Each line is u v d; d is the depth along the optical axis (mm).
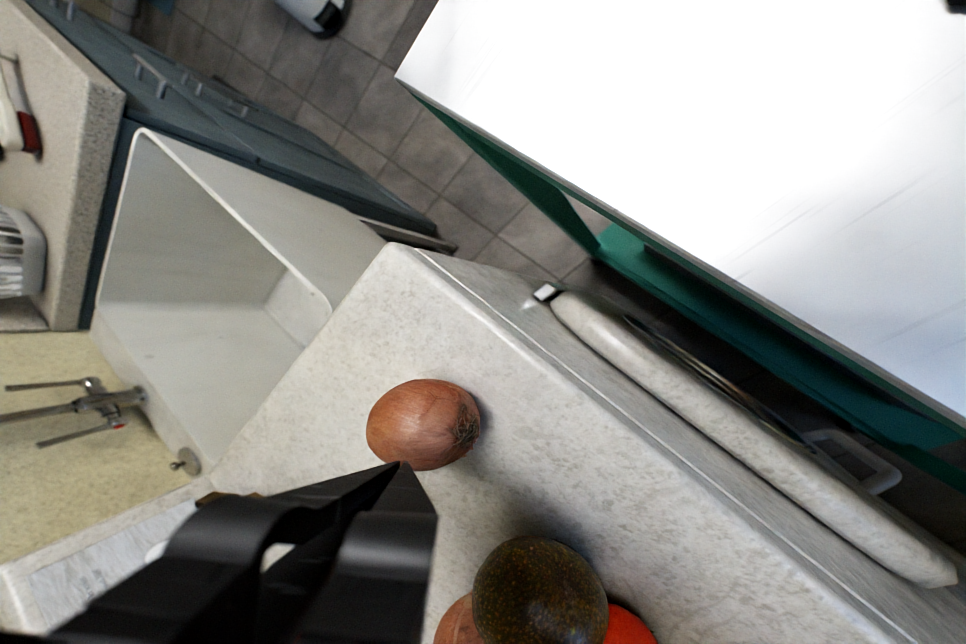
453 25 193
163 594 57
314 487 101
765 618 178
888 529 256
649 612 206
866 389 649
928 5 116
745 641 184
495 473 240
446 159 1204
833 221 136
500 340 221
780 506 249
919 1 117
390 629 53
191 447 563
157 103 549
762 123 141
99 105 444
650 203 164
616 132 165
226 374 687
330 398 309
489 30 184
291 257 386
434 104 212
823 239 138
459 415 190
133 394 598
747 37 138
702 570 188
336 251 490
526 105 182
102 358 684
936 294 127
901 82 122
